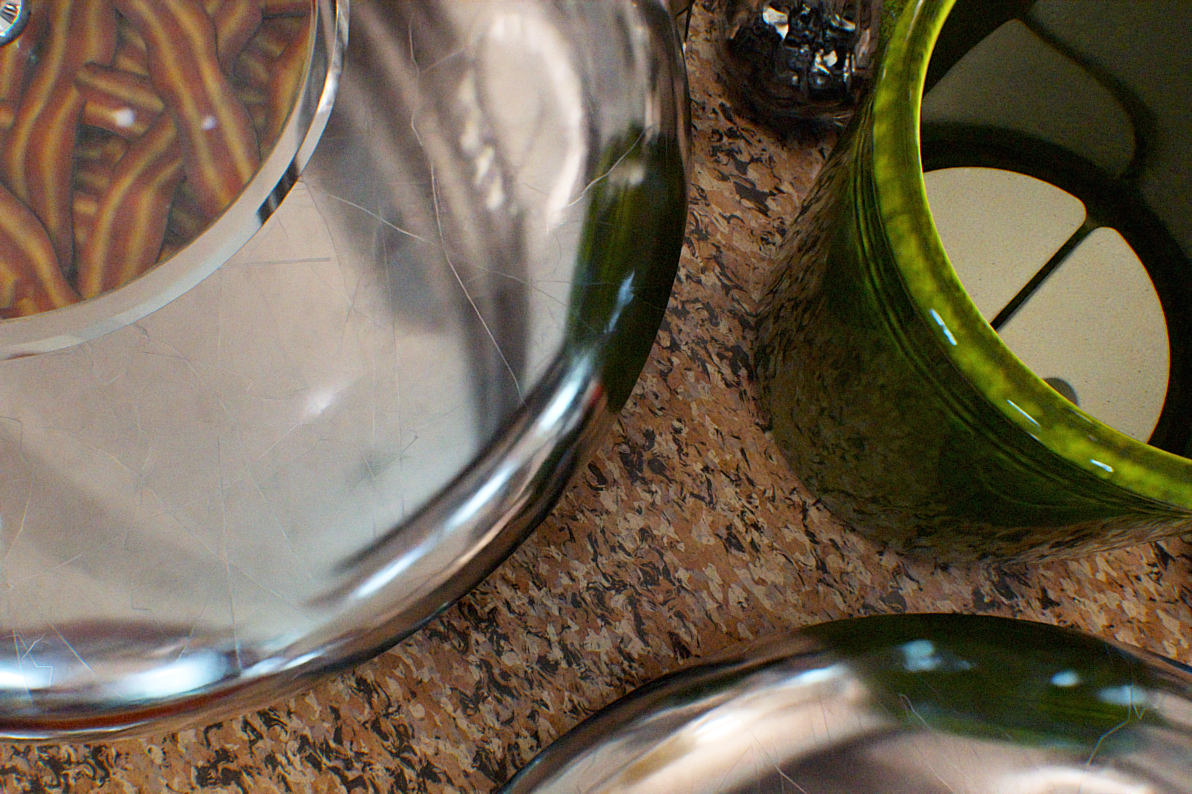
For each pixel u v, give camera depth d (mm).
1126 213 459
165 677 301
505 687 446
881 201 269
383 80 299
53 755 442
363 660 326
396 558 305
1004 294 450
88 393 281
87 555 285
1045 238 455
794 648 314
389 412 295
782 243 425
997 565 424
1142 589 452
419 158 298
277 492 290
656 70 343
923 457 328
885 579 454
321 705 445
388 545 303
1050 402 251
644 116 335
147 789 438
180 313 283
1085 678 298
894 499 377
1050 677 298
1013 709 288
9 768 441
